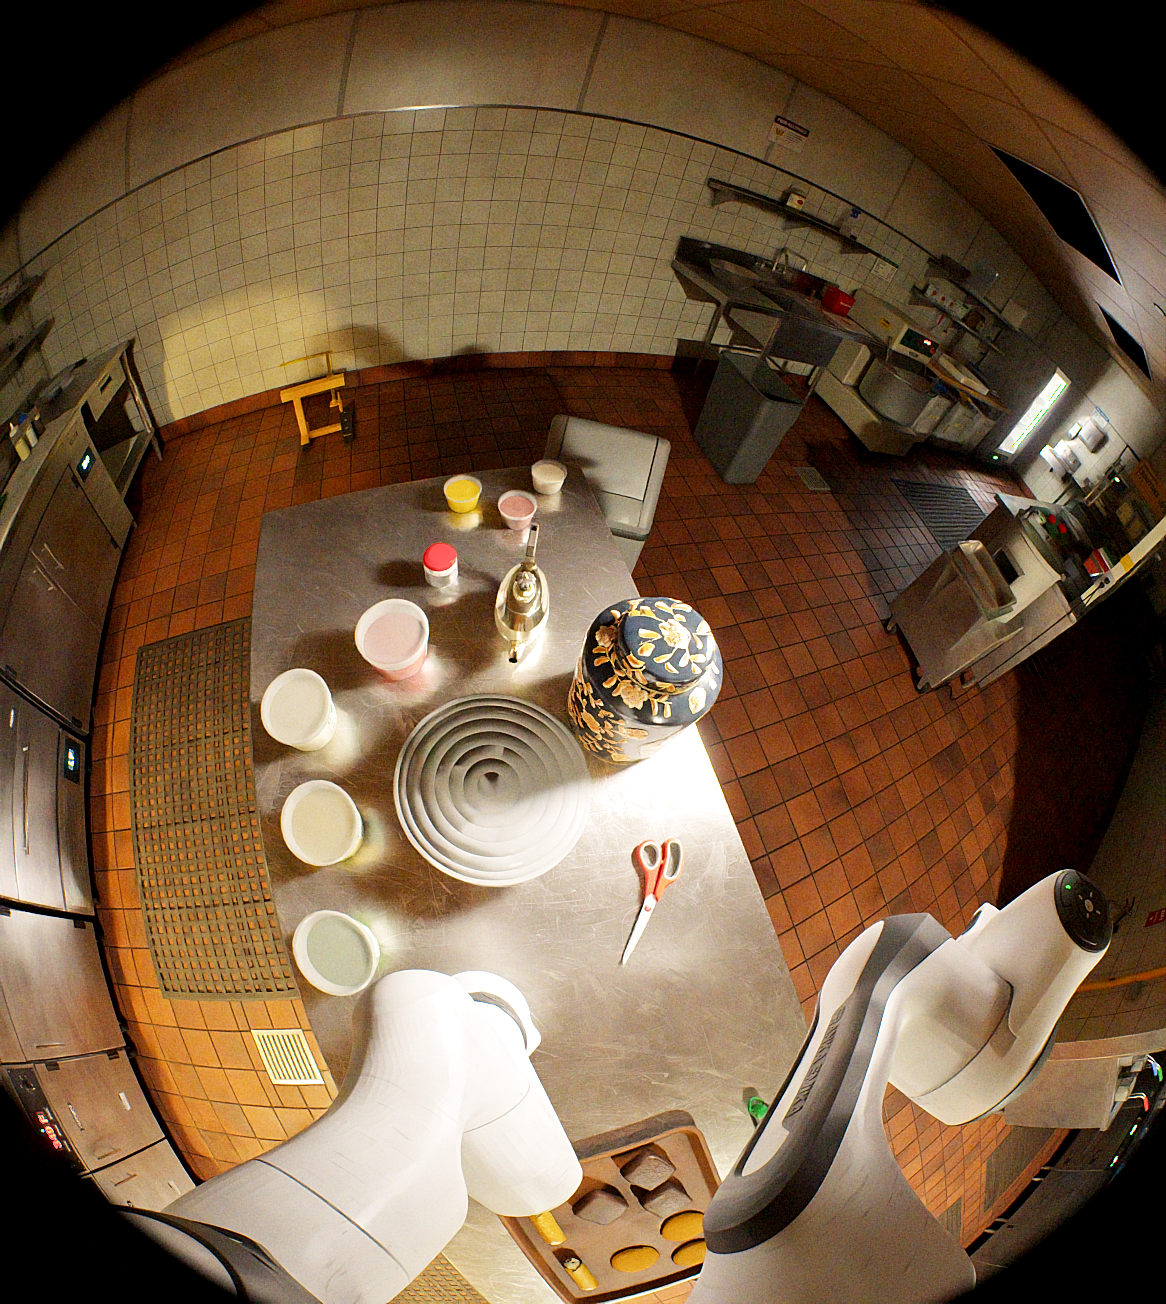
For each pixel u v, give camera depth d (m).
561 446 1.322
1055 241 1.041
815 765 1.857
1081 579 1.446
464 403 2.526
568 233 2.009
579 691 0.663
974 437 3.701
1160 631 4.080
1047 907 0.163
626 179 1.728
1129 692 3.167
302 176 1.098
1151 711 2.825
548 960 0.597
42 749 0.771
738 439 2.356
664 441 1.289
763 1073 0.540
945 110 0.508
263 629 0.736
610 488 1.325
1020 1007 0.134
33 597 0.790
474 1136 0.199
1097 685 2.897
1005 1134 0.869
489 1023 0.285
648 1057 0.541
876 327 2.615
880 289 2.677
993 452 3.900
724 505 2.499
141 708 1.331
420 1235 0.084
